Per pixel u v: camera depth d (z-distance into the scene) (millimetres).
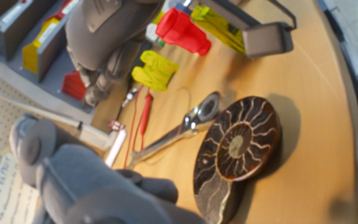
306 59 167
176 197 88
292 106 161
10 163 517
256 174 161
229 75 267
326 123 126
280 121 165
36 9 636
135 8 147
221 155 183
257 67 225
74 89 686
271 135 146
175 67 455
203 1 128
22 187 517
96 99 232
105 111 776
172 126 341
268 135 149
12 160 526
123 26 156
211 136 209
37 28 726
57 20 625
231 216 151
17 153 51
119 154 541
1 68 597
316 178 114
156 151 335
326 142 120
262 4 276
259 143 152
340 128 114
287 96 170
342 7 1125
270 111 158
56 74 730
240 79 242
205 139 216
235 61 270
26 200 508
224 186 161
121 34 162
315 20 171
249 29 116
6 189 473
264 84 203
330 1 384
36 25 725
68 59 776
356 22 977
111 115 784
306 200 113
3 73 600
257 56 119
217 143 196
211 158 193
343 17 1103
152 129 414
